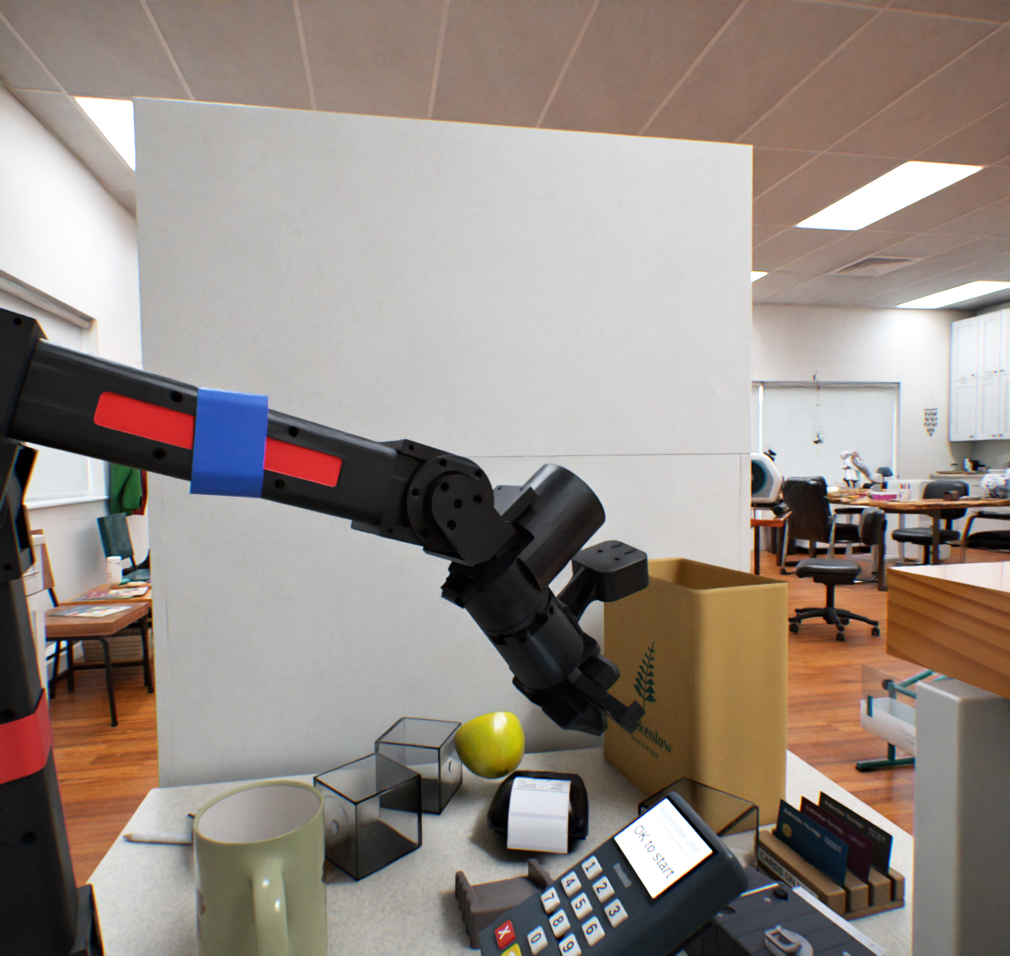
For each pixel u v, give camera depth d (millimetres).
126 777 2439
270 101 3469
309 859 506
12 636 308
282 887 461
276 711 867
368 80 3292
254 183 832
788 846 632
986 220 5366
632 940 371
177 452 337
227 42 2983
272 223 838
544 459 915
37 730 316
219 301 831
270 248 839
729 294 953
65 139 3838
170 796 794
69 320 4055
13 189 3338
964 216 5269
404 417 878
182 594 839
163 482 829
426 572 893
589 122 3728
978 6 2813
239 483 352
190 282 824
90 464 4348
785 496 6370
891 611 342
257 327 840
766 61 3180
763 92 3449
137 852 679
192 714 848
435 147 869
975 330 8242
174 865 656
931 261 6469
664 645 731
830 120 3744
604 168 911
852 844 592
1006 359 7849
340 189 850
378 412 872
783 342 8197
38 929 316
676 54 3115
